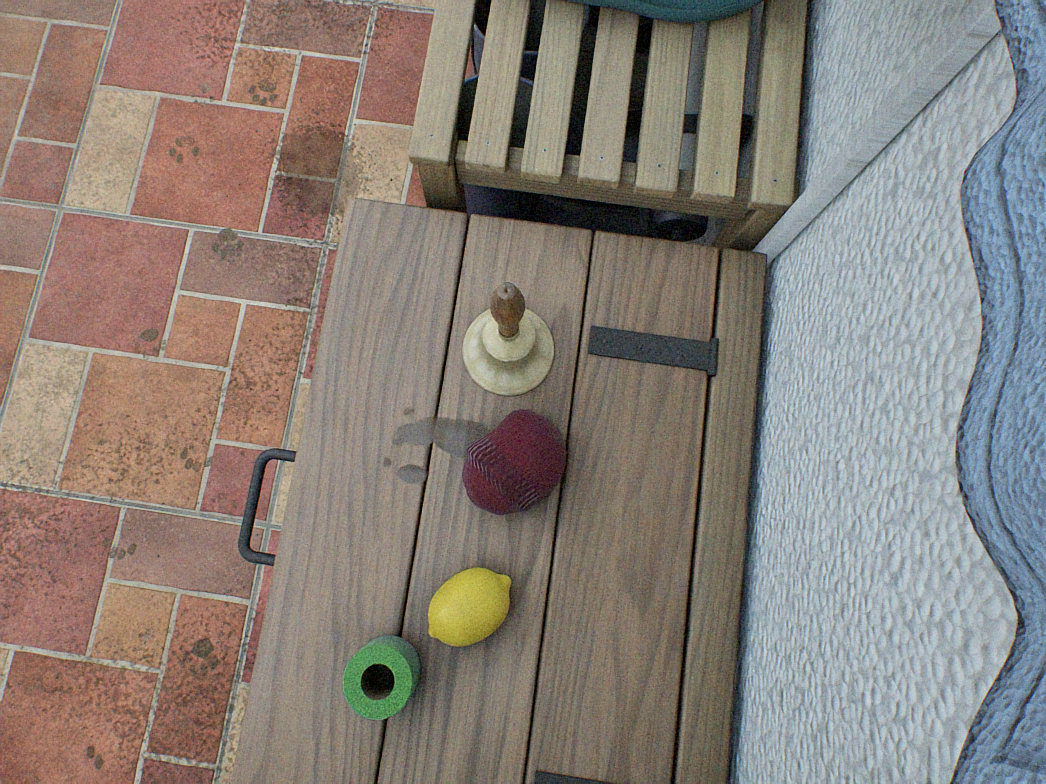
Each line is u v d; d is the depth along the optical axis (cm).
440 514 60.1
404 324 63.3
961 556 33.3
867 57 51.8
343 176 116.2
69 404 109.3
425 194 67.6
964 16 36.3
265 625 58.4
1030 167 16.7
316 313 111.5
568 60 61.6
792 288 60.4
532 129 60.3
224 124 118.3
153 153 117.4
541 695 57.2
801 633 49.2
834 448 48.2
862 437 44.5
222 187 116.1
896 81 46.7
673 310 63.3
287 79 119.8
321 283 112.8
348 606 58.7
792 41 61.7
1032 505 15.2
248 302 112.3
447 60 61.7
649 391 61.9
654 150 59.8
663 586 58.7
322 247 114.0
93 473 107.1
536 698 57.3
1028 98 18.7
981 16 34.9
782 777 49.0
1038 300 16.7
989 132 35.8
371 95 119.1
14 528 105.7
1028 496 15.3
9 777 99.0
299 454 61.2
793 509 53.6
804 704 47.3
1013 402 16.4
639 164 59.7
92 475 107.1
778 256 65.1
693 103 81.7
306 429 61.6
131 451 107.7
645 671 57.4
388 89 119.2
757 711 55.1
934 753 33.2
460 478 60.6
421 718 56.9
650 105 60.7
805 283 57.6
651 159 59.7
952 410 35.6
